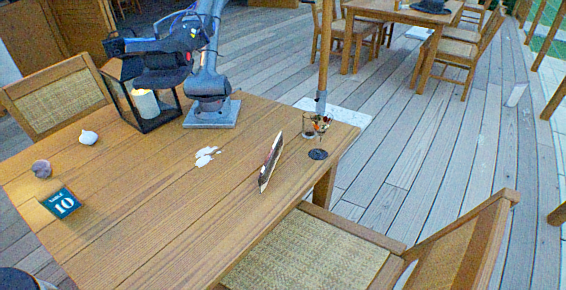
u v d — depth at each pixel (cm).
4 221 127.9
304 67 276.5
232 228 55.1
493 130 193.2
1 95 85.9
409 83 250.6
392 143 183.3
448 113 211.3
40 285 72.5
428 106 219.4
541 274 102.8
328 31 143.9
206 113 82.0
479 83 254.1
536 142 181.1
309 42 334.7
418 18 190.2
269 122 84.1
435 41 197.8
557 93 185.6
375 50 291.2
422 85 227.1
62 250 48.6
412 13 196.6
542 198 139.4
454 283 38.6
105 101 122.8
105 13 231.0
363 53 307.2
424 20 188.9
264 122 84.1
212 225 55.7
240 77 260.6
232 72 269.6
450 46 218.5
